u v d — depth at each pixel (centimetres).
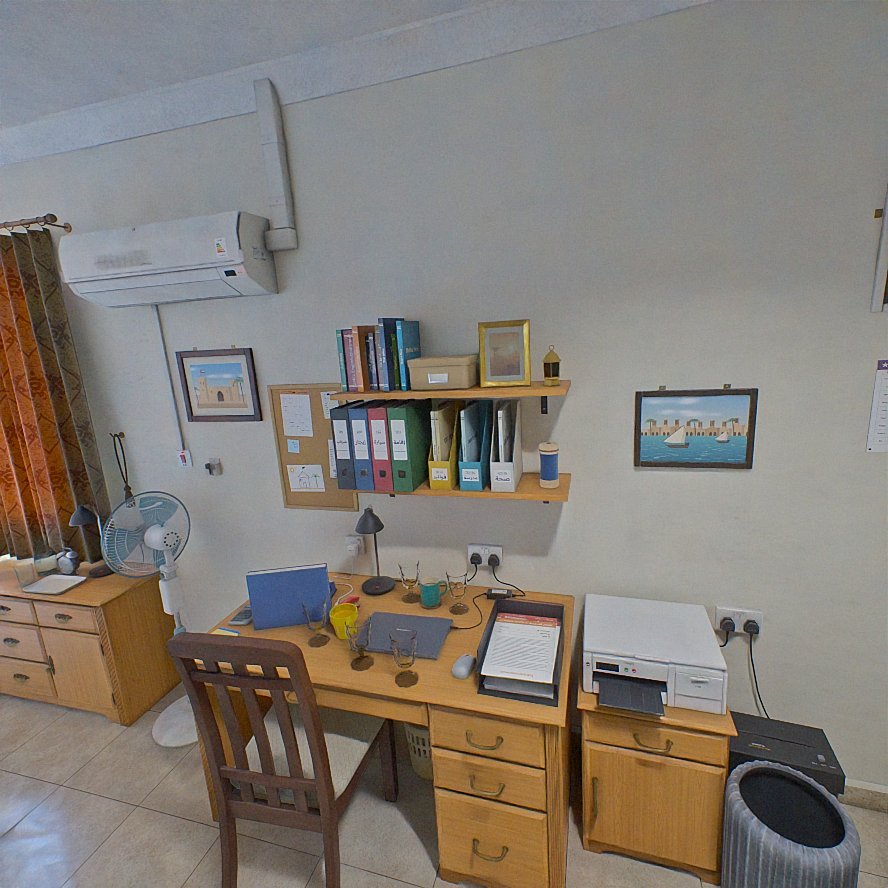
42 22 155.7
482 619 188.3
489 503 204.8
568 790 189.7
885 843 175.1
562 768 157.8
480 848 159.5
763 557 178.4
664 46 153.3
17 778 224.1
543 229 174.8
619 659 159.1
